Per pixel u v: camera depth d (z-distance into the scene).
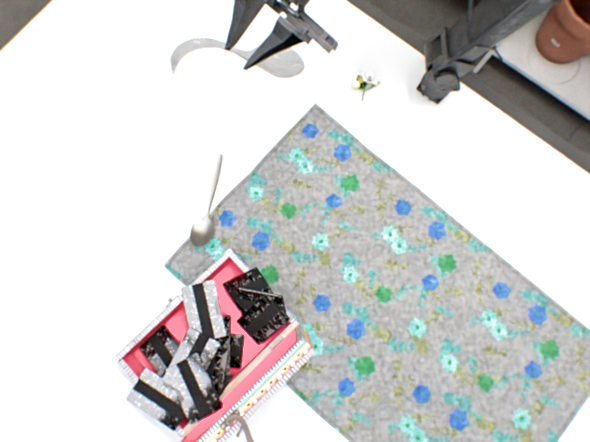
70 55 0.829
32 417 0.707
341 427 0.701
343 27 0.840
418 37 0.840
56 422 0.705
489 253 0.754
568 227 0.767
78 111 0.807
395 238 0.759
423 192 0.774
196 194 0.778
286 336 0.667
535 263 0.755
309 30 0.480
